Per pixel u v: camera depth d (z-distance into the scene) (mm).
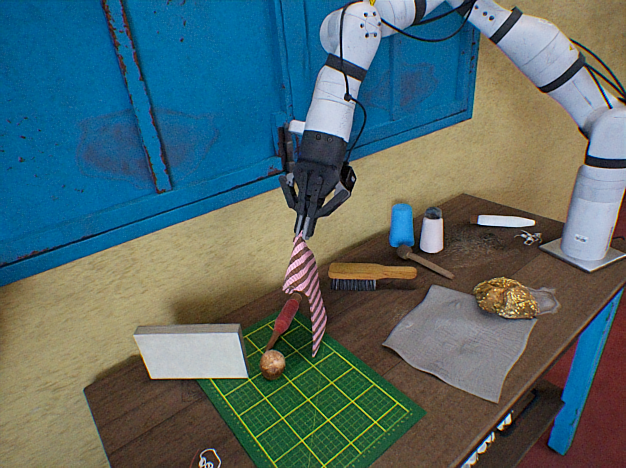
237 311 869
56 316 682
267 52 784
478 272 923
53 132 610
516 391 638
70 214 661
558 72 772
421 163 1175
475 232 1081
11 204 607
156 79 676
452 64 1145
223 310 898
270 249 926
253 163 838
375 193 1091
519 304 772
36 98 584
